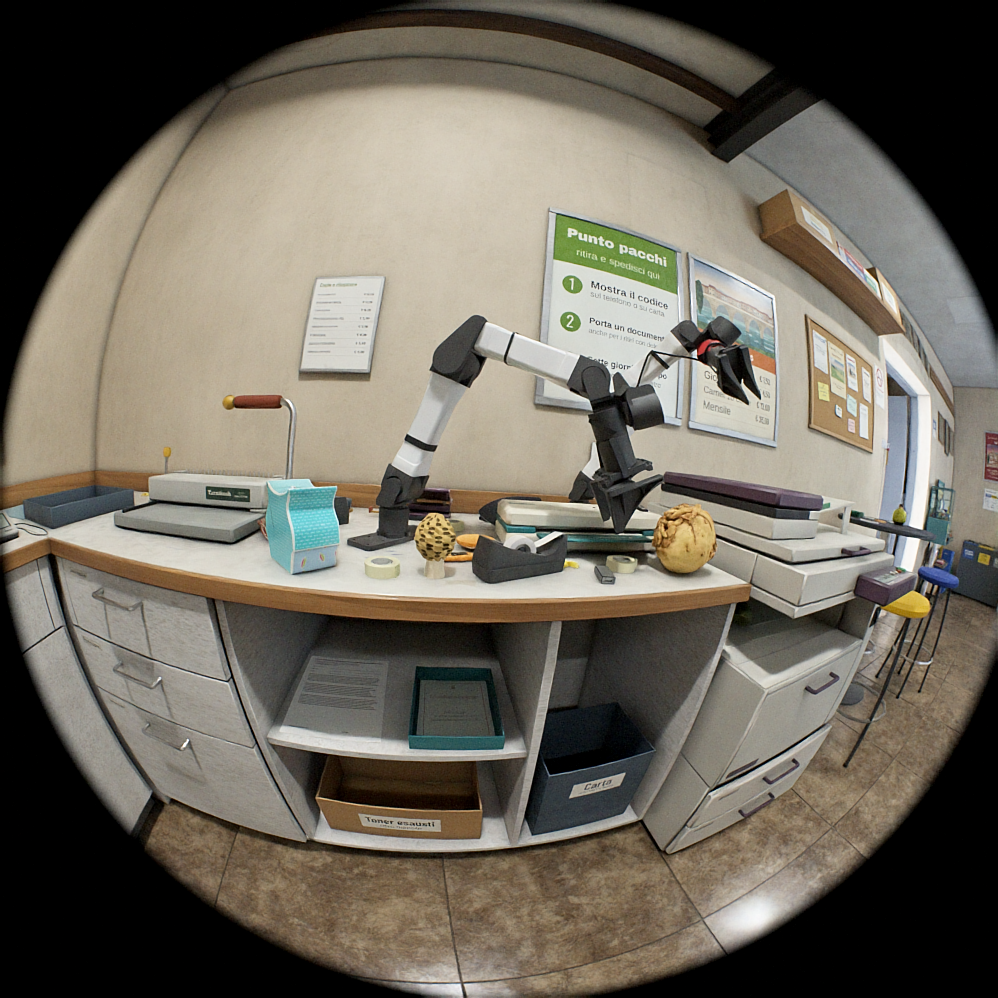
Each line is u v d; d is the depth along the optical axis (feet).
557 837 2.123
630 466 1.884
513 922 1.352
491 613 1.528
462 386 2.115
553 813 2.120
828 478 4.653
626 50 1.790
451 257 3.092
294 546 1.436
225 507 2.147
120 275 2.000
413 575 1.730
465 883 1.761
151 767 1.250
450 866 1.940
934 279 3.127
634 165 3.217
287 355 2.935
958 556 7.093
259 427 2.987
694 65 1.776
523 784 1.884
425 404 2.091
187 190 2.057
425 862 1.944
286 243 2.683
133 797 0.926
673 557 1.940
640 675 2.842
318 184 2.591
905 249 3.126
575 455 3.659
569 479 3.686
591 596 1.659
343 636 2.985
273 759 1.542
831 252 3.137
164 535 1.605
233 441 2.941
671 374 3.714
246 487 2.089
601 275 3.384
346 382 3.111
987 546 5.232
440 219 2.985
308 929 0.837
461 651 3.053
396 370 3.190
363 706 2.098
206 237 2.378
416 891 1.591
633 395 1.805
